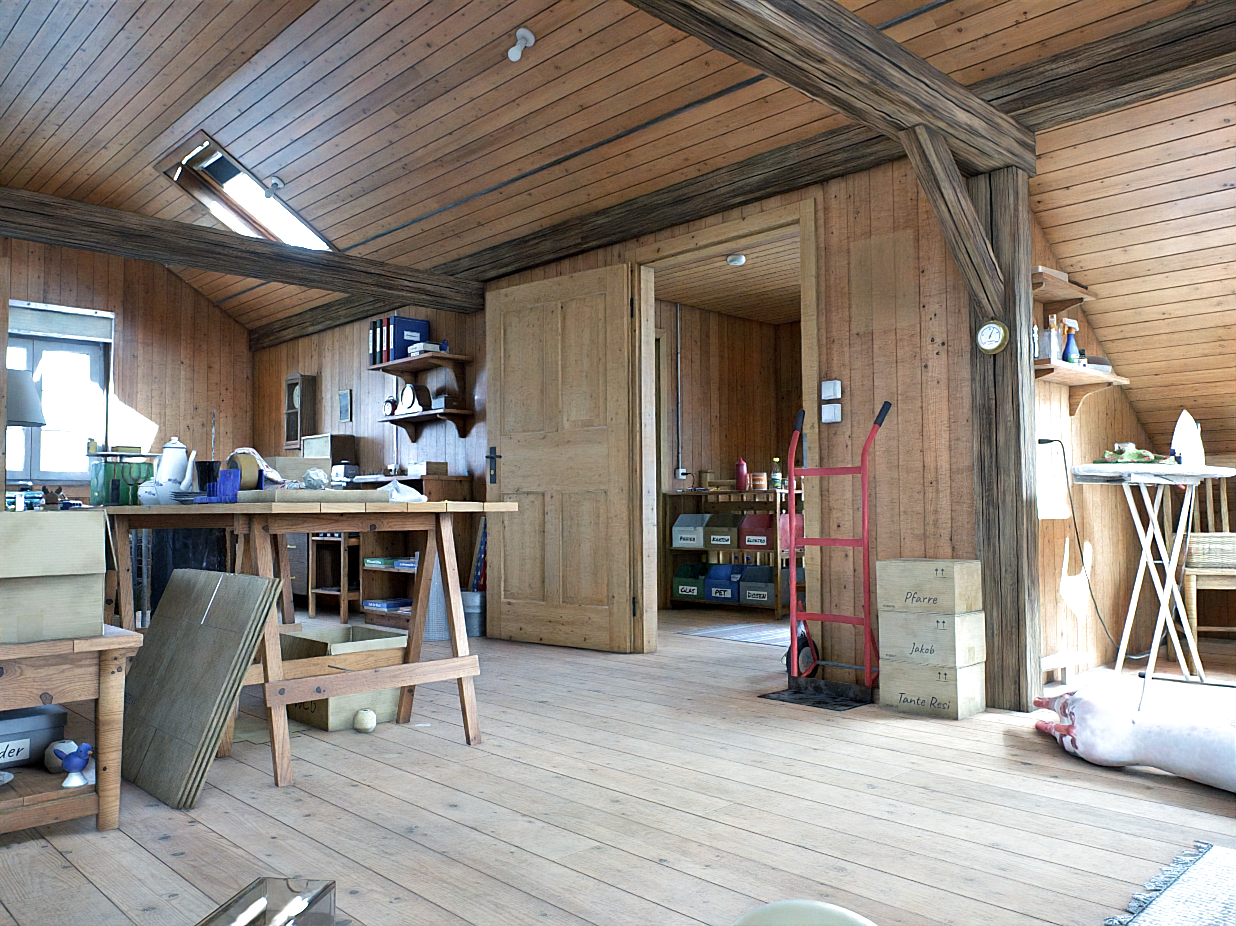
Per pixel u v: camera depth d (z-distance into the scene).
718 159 4.405
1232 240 3.713
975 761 2.722
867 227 3.921
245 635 2.478
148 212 7.122
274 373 8.011
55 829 2.195
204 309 8.043
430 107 4.872
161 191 6.761
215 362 8.090
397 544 6.359
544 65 4.323
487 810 2.310
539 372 5.226
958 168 3.481
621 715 3.364
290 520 2.778
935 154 3.118
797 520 6.470
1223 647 4.865
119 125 5.966
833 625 3.989
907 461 3.762
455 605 3.054
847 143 3.949
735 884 1.844
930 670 3.323
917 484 3.729
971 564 3.375
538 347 5.235
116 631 2.275
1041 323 3.993
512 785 2.518
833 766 2.681
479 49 4.398
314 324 7.400
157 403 7.749
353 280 5.236
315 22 4.664
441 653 4.861
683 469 7.084
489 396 5.453
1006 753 2.807
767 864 1.949
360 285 5.263
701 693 3.753
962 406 3.604
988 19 3.332
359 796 2.433
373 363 6.252
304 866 1.956
